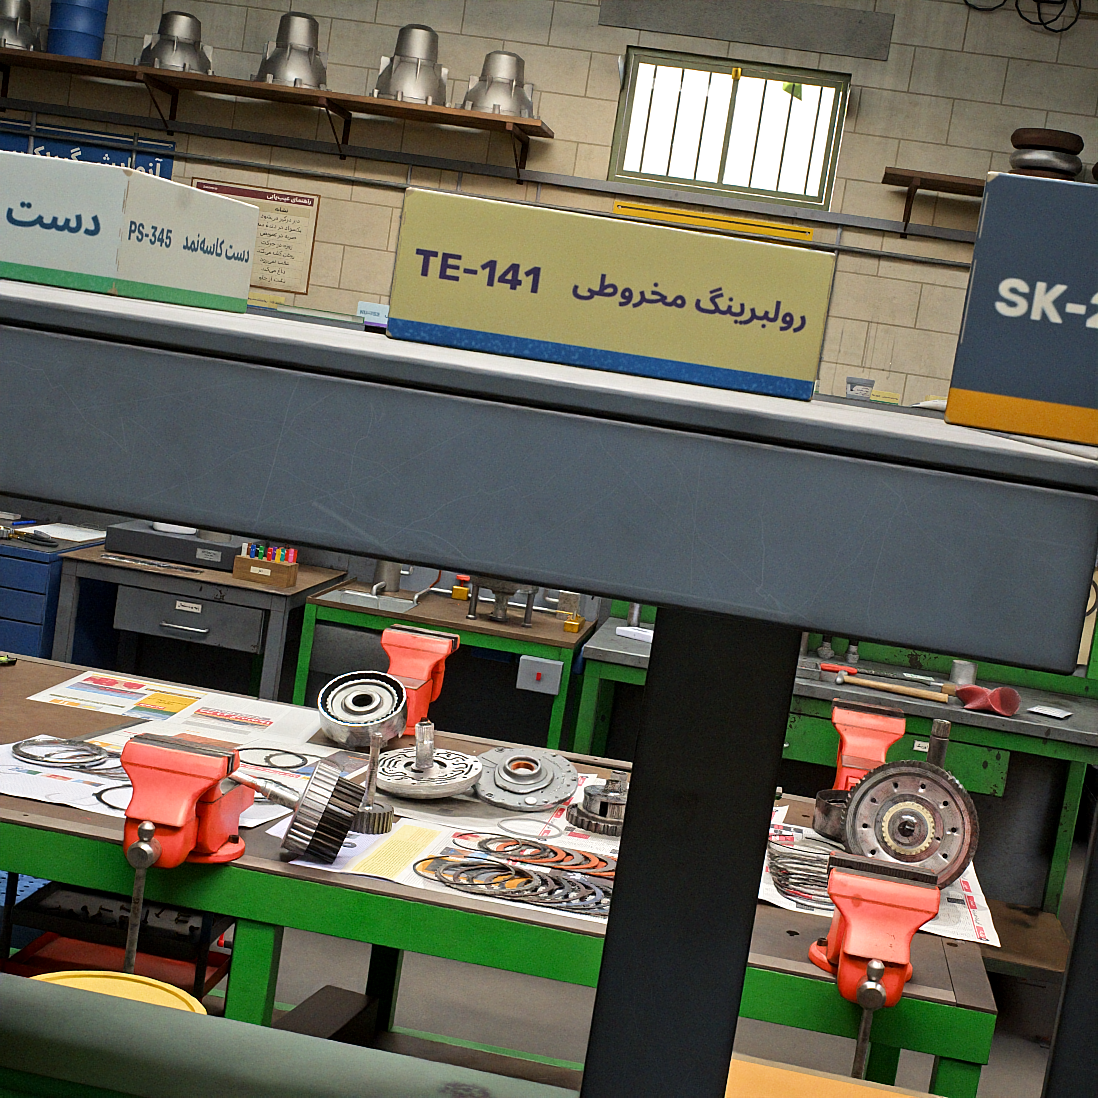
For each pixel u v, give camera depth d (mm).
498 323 534
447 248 531
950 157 7763
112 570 5122
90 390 247
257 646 5085
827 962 2553
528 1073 3621
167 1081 492
